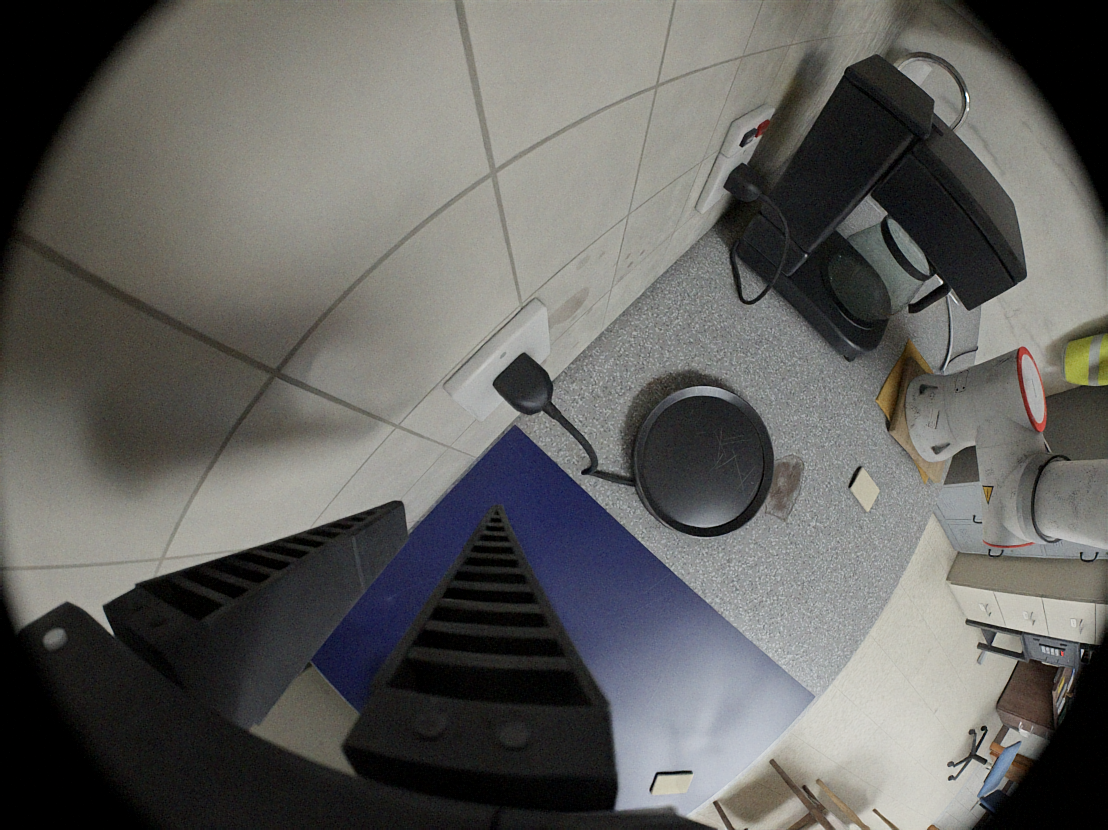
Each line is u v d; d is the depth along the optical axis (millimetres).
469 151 98
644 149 175
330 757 273
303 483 160
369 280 111
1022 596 628
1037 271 454
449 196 109
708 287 461
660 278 463
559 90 99
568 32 76
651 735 350
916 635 1125
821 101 364
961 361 446
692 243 465
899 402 418
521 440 422
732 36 118
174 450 76
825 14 132
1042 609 504
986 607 870
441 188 104
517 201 139
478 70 72
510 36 67
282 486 145
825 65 238
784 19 120
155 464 70
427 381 200
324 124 56
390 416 192
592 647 376
